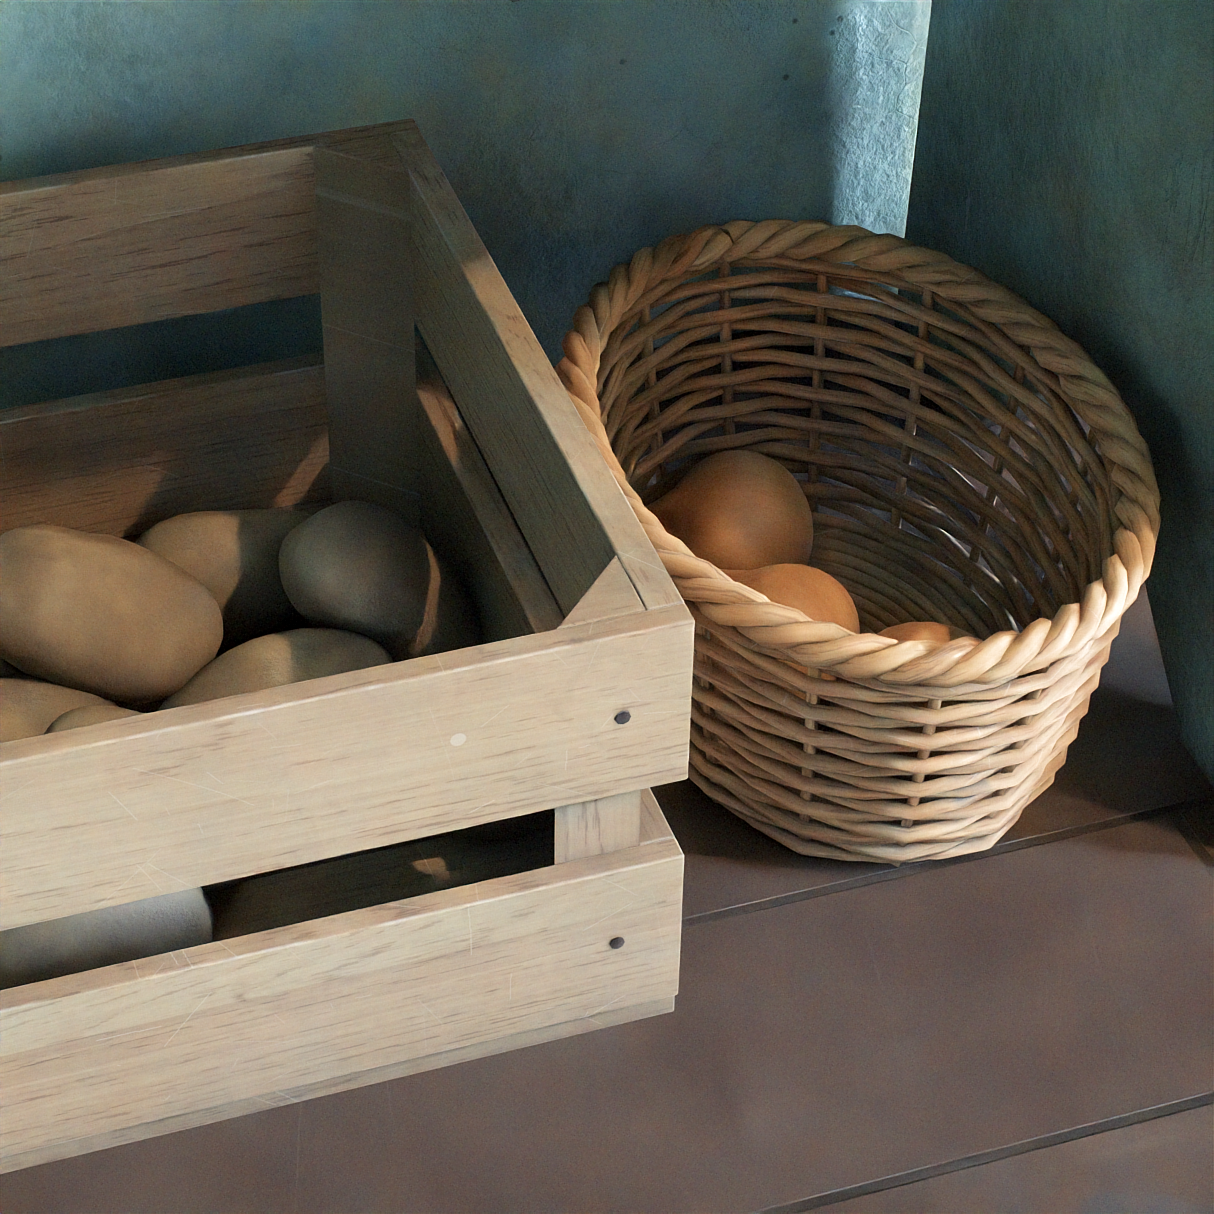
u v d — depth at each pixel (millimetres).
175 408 1128
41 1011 888
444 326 1059
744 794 1032
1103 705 1108
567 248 1233
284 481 1166
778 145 1236
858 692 961
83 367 1191
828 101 1230
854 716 971
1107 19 1035
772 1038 979
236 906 1009
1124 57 1028
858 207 1269
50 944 938
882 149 1254
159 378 1206
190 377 1131
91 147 1132
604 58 1182
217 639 1053
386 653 1049
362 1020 936
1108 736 1095
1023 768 1010
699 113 1213
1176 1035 983
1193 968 1006
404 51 1150
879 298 1132
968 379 1123
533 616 1026
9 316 1080
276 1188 928
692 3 1180
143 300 1094
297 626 1122
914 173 1226
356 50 1144
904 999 993
